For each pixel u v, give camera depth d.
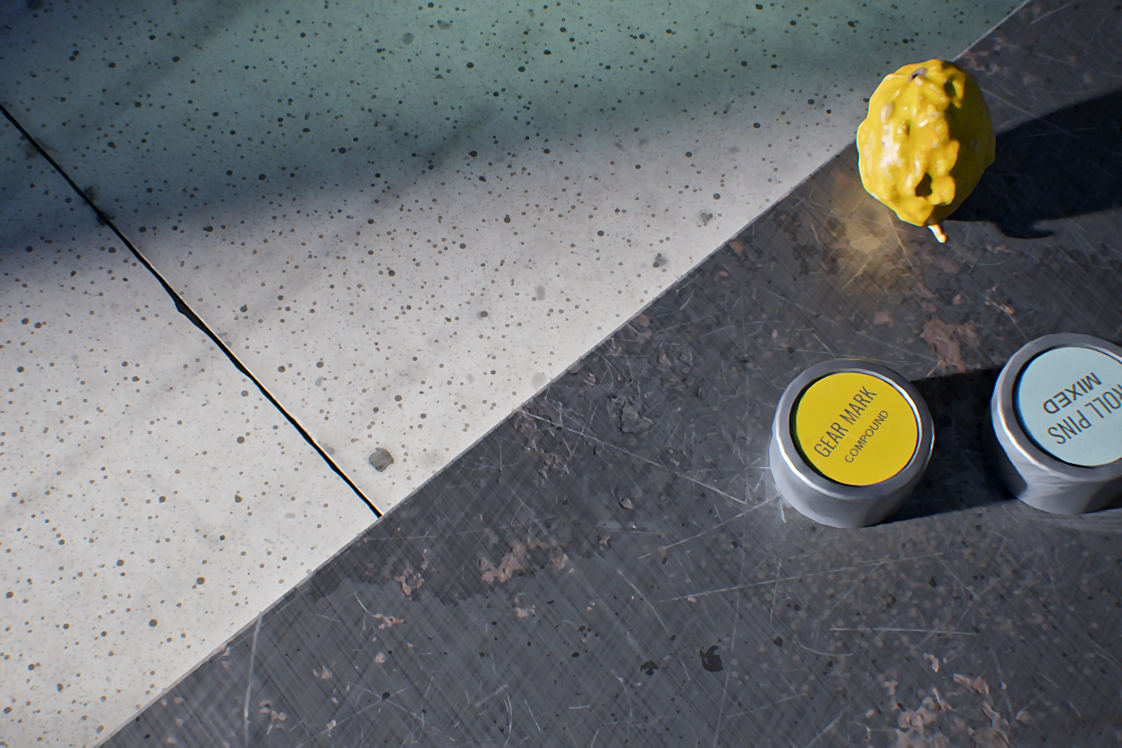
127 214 1.950
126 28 2.056
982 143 0.900
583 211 1.955
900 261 0.930
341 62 2.037
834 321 0.915
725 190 1.967
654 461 0.881
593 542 0.863
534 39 2.053
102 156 1.981
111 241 1.935
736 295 0.921
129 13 2.065
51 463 1.823
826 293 0.922
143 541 1.788
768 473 0.879
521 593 0.851
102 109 2.008
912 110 0.891
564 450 0.883
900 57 2.045
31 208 1.952
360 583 0.853
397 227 1.945
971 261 0.931
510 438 0.886
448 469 0.879
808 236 0.936
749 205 1.959
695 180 1.973
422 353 1.879
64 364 1.871
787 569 0.857
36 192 1.961
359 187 1.966
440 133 1.997
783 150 1.990
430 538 0.863
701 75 2.033
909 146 0.892
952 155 0.889
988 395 0.898
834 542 0.863
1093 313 0.918
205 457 1.827
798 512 0.870
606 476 0.877
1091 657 0.840
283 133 1.996
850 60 2.043
